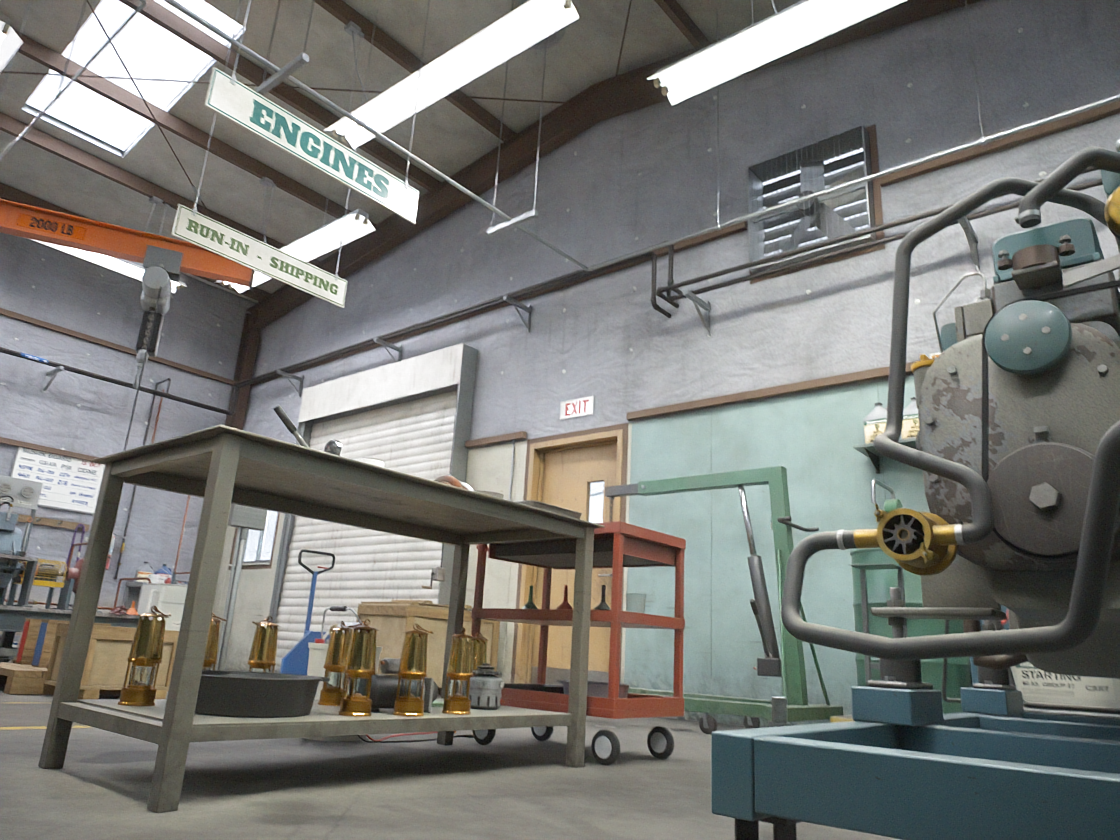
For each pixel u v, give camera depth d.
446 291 8.406
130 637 4.348
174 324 10.171
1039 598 1.290
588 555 3.032
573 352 6.976
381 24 6.910
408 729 2.303
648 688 5.626
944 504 1.356
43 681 4.384
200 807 1.802
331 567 7.737
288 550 8.907
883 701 1.392
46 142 7.859
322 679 2.338
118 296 9.670
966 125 5.200
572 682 2.904
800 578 1.369
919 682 1.447
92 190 8.728
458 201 8.479
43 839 1.449
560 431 6.829
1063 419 1.273
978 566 1.433
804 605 5.062
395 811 1.892
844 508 5.059
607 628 6.122
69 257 9.297
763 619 4.609
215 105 3.754
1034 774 0.803
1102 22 4.814
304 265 5.678
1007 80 5.110
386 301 9.100
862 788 0.903
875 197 5.481
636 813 2.040
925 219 5.223
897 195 5.386
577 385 6.837
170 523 9.769
